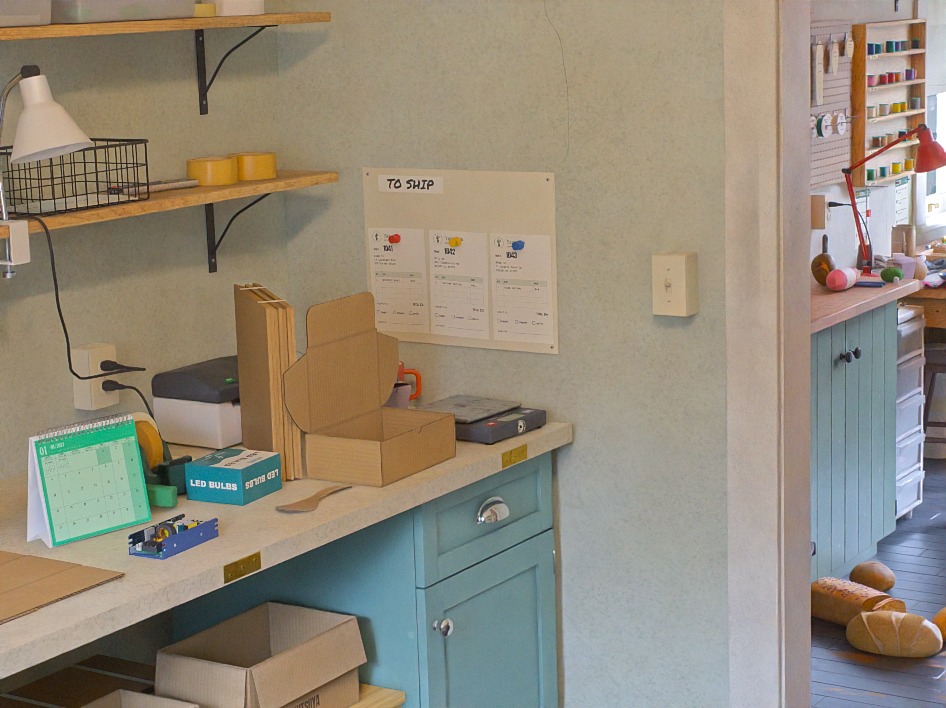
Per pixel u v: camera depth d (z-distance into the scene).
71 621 2.777
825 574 5.619
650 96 3.724
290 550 3.170
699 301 3.742
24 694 3.474
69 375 3.733
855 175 6.827
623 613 3.954
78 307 3.740
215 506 3.367
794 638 3.807
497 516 3.712
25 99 3.201
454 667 3.688
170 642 4.032
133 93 3.823
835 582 5.491
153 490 3.324
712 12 3.626
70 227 3.707
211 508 3.355
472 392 4.061
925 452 7.269
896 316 5.937
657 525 3.876
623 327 3.841
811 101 6.469
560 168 3.857
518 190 3.913
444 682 3.648
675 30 3.672
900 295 5.812
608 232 3.823
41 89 3.199
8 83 3.241
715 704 3.874
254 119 4.134
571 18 3.787
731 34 3.593
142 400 3.909
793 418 3.726
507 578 3.809
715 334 3.735
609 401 3.887
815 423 5.478
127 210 3.514
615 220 3.810
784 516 3.724
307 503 3.357
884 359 5.884
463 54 3.933
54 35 3.334
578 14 3.777
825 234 6.440
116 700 3.307
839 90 6.657
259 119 4.148
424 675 3.603
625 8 3.721
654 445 3.849
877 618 5.221
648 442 3.855
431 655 3.604
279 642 3.658
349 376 3.620
